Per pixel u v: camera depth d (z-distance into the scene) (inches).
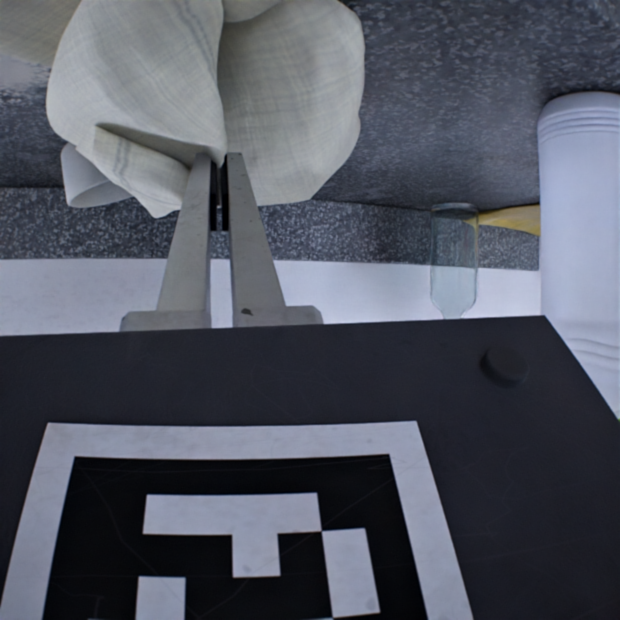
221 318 20.00
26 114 8.46
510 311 26.78
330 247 20.80
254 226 4.34
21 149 10.90
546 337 2.45
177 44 4.51
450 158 12.74
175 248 3.90
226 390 1.97
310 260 20.54
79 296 17.58
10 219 15.49
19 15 4.20
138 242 17.55
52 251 16.25
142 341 2.14
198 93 5.12
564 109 7.21
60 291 17.26
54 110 5.59
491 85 7.47
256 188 6.90
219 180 5.72
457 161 13.02
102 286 17.92
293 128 6.03
